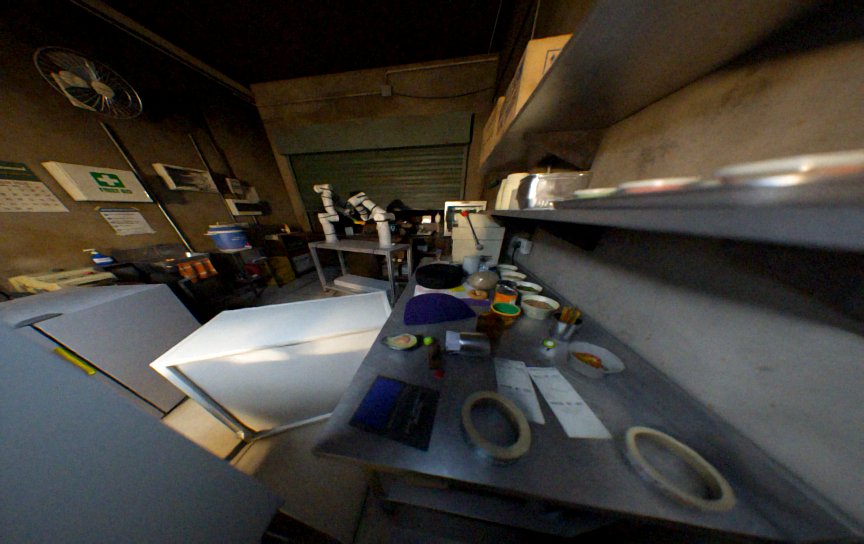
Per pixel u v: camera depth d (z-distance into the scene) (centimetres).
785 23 22.8
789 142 23.4
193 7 149.8
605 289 49.0
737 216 9.8
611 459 28.0
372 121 226.9
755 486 23.5
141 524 15.1
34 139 119.5
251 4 148.2
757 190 11.4
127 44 150.7
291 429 91.6
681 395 31.3
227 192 224.3
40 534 11.2
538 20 102.1
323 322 76.9
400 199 279.4
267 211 274.9
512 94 55.6
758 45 25.9
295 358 73.1
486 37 178.9
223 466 20.7
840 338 19.7
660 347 35.9
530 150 70.6
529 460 28.0
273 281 269.0
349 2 147.6
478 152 242.3
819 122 21.6
